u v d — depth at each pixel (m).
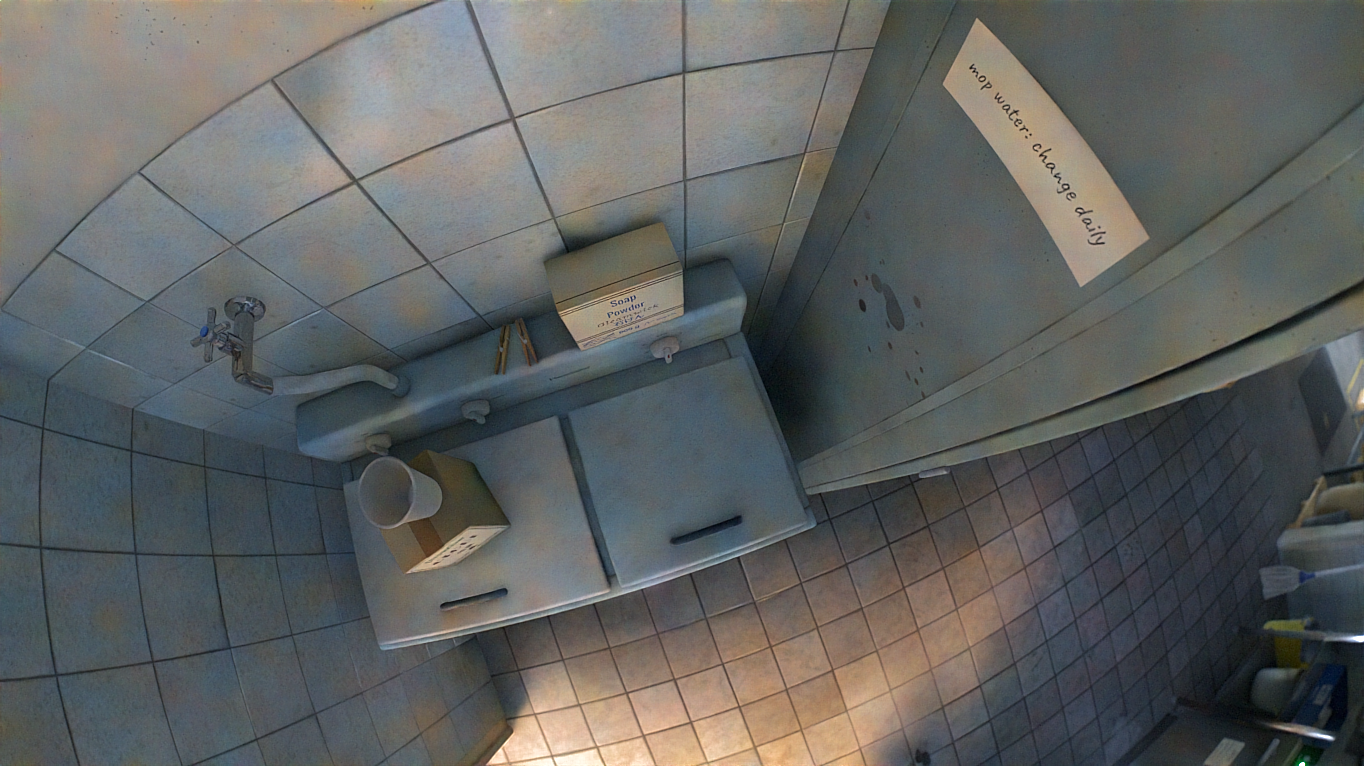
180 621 0.392
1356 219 0.079
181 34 0.152
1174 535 1.371
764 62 0.384
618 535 0.662
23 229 0.151
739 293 0.671
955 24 0.282
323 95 0.253
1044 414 0.340
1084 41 0.191
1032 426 0.361
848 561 1.389
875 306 0.580
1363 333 1.754
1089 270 0.257
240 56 0.193
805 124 0.483
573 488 0.681
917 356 0.519
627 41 0.323
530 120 0.364
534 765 1.165
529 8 0.267
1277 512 1.362
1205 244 0.166
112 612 0.287
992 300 0.369
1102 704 1.178
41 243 0.173
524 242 0.520
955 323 0.431
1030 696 1.218
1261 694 0.861
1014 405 0.376
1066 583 1.342
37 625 0.173
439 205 0.412
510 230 0.491
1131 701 1.167
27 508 0.209
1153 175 0.186
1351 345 1.705
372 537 0.646
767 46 0.366
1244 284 0.149
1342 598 0.865
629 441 0.704
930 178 0.393
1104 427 1.519
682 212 0.575
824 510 1.437
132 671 0.278
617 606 1.342
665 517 0.671
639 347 0.691
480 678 1.191
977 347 0.408
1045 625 1.298
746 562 1.388
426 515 0.499
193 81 0.184
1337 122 0.074
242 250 0.333
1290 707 0.637
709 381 0.734
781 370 1.086
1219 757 0.716
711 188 0.547
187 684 0.353
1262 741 0.623
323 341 0.524
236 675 0.447
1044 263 0.297
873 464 0.732
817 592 1.359
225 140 0.235
